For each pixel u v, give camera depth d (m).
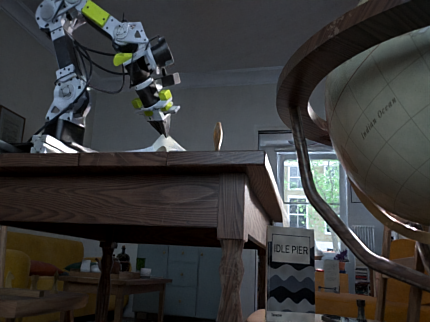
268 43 4.243
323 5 3.603
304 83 0.557
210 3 3.669
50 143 0.841
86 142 5.165
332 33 0.447
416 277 0.534
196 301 4.075
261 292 1.320
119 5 3.789
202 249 4.155
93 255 4.926
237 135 4.780
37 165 0.802
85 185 0.825
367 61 0.498
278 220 1.384
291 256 0.967
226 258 0.717
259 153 0.689
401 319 2.208
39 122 4.265
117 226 1.526
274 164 7.568
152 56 1.013
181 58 4.660
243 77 4.874
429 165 0.465
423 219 0.539
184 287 4.119
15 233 3.734
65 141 0.922
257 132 4.714
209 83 4.991
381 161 0.507
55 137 0.981
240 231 0.714
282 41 4.191
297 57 0.507
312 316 0.947
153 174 0.791
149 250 4.302
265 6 3.662
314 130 0.734
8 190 0.871
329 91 0.585
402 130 0.469
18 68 3.963
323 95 4.614
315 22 3.848
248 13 3.775
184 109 5.037
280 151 7.573
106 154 0.767
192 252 4.176
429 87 0.441
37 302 1.098
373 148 0.508
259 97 4.812
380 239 6.821
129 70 1.027
